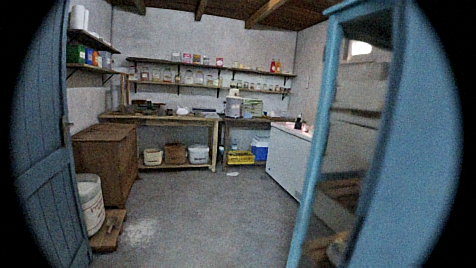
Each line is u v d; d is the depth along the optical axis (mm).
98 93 2386
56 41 867
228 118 2909
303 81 3350
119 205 1834
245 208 2160
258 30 3282
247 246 1609
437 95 230
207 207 2122
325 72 677
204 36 3072
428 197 240
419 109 257
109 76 2778
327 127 698
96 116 2349
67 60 1442
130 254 1394
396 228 284
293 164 2399
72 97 1720
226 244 1614
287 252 1564
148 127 3182
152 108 3127
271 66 3353
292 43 3507
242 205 2213
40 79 774
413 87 265
